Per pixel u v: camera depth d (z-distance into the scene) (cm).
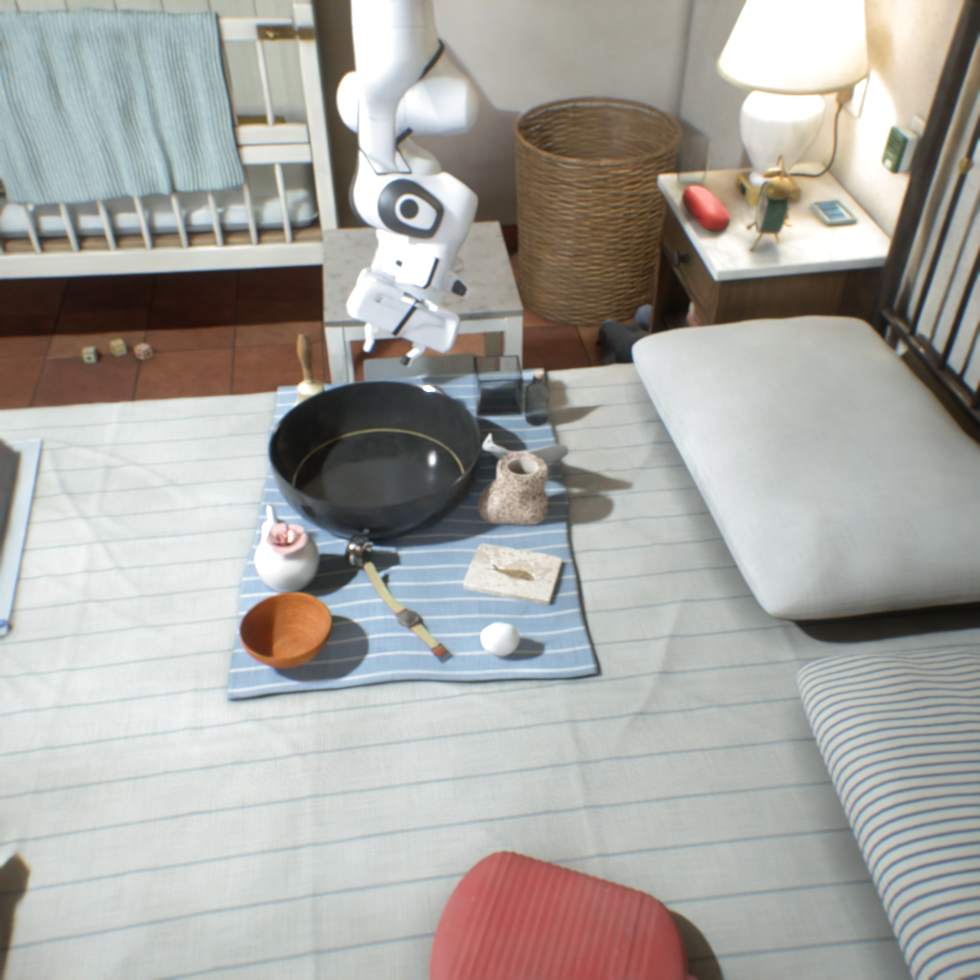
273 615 148.0
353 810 128.7
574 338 318.4
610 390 196.0
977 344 189.1
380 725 137.8
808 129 214.8
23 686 143.4
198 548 163.5
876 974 114.9
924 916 108.7
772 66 203.4
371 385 180.5
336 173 336.9
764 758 134.5
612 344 300.3
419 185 176.0
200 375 302.7
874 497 151.5
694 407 171.9
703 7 311.3
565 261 311.0
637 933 112.5
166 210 272.6
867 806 118.3
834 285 212.9
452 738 136.3
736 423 165.8
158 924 118.6
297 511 162.5
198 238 276.3
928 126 187.1
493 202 350.1
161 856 124.5
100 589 156.9
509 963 109.7
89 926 118.8
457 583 156.7
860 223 219.4
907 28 205.1
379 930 117.6
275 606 147.9
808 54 201.3
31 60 241.4
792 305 214.5
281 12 303.4
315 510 158.4
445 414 179.5
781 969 115.0
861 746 122.6
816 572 144.3
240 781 131.8
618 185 293.4
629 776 132.2
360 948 116.2
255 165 290.7
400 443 180.9
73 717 139.6
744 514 153.6
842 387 172.3
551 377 199.3
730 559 161.4
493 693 141.9
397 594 154.9
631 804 129.3
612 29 321.8
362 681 142.6
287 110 319.7
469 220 181.8
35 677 144.3
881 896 115.3
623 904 115.2
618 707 140.2
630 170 291.9
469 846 124.9
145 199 273.9
